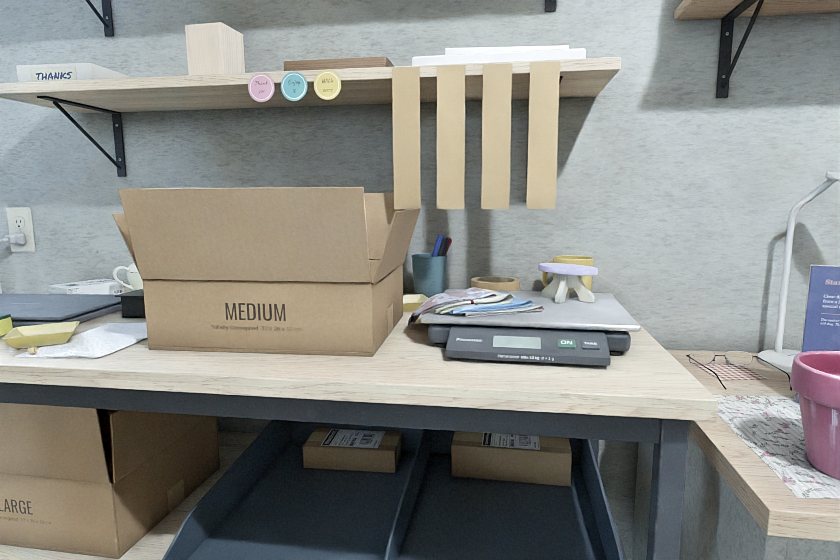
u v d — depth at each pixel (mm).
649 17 1057
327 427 1228
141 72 1236
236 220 693
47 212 1329
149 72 1233
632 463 1200
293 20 1164
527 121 1122
